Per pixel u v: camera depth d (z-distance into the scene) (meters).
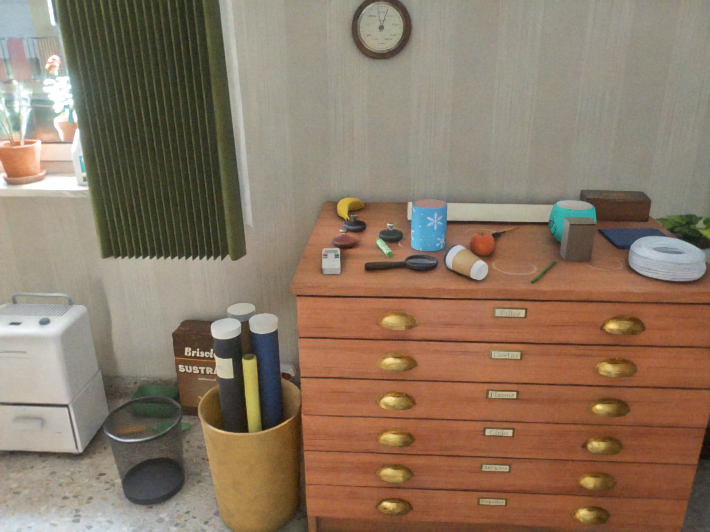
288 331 2.341
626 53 1.896
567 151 2.019
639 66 1.907
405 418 1.605
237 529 1.809
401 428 1.614
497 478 1.654
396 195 2.114
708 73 1.902
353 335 1.521
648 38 1.876
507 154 2.036
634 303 1.439
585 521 1.656
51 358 1.969
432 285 1.461
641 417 1.553
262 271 2.255
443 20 1.896
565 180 2.055
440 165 2.065
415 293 1.459
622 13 1.855
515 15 1.877
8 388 2.025
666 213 2.073
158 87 1.675
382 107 2.007
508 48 1.914
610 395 1.535
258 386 1.679
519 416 1.576
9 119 2.008
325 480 1.696
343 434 1.634
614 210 1.890
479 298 1.455
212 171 1.746
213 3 1.589
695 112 1.947
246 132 2.068
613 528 1.690
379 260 1.613
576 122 1.983
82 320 2.097
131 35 1.610
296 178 2.115
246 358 1.660
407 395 1.573
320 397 1.595
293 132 2.057
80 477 2.048
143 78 1.678
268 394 1.713
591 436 1.584
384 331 1.511
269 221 2.180
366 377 1.563
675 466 1.601
